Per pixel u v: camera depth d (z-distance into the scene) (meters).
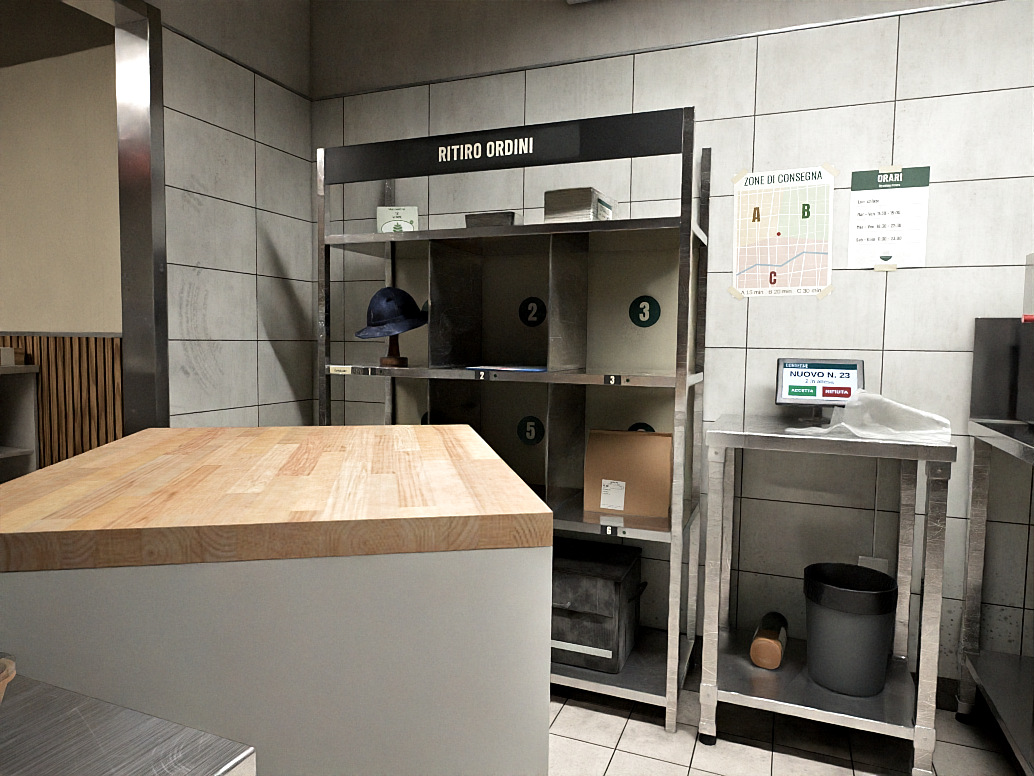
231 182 2.422
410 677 0.714
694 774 1.736
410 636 0.711
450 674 0.722
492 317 2.529
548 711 0.747
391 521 0.699
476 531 0.717
